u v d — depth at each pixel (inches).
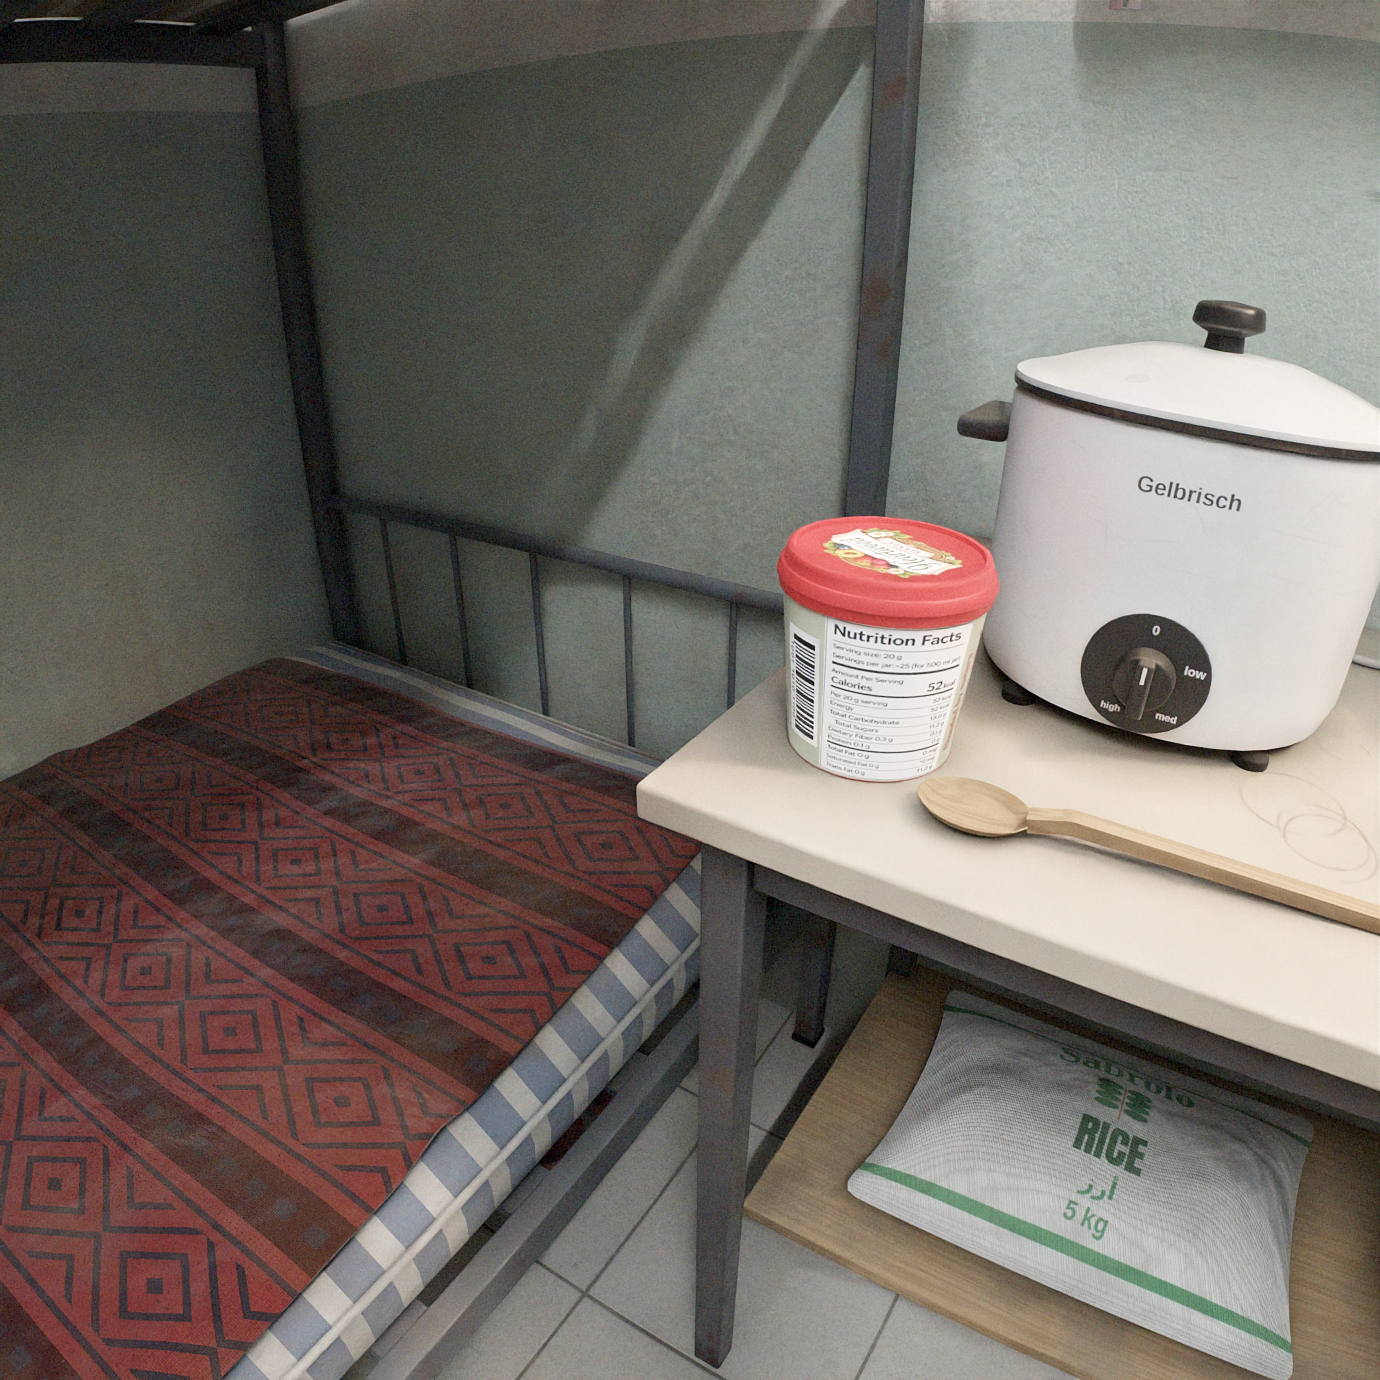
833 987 47.47
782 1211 30.74
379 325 44.60
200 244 40.85
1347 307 23.08
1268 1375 23.32
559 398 40.48
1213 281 24.88
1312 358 24.25
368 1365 31.99
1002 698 21.57
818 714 18.03
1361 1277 26.74
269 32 38.00
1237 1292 25.19
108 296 37.74
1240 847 16.37
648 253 34.88
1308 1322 25.59
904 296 29.76
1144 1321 25.40
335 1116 23.34
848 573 16.59
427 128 37.63
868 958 45.16
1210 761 19.13
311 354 46.98
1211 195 23.80
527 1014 27.11
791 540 17.82
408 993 27.46
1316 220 22.51
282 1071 24.56
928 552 17.75
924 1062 36.74
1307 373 17.37
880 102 26.13
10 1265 18.35
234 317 43.92
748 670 41.43
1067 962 14.36
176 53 34.76
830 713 17.79
